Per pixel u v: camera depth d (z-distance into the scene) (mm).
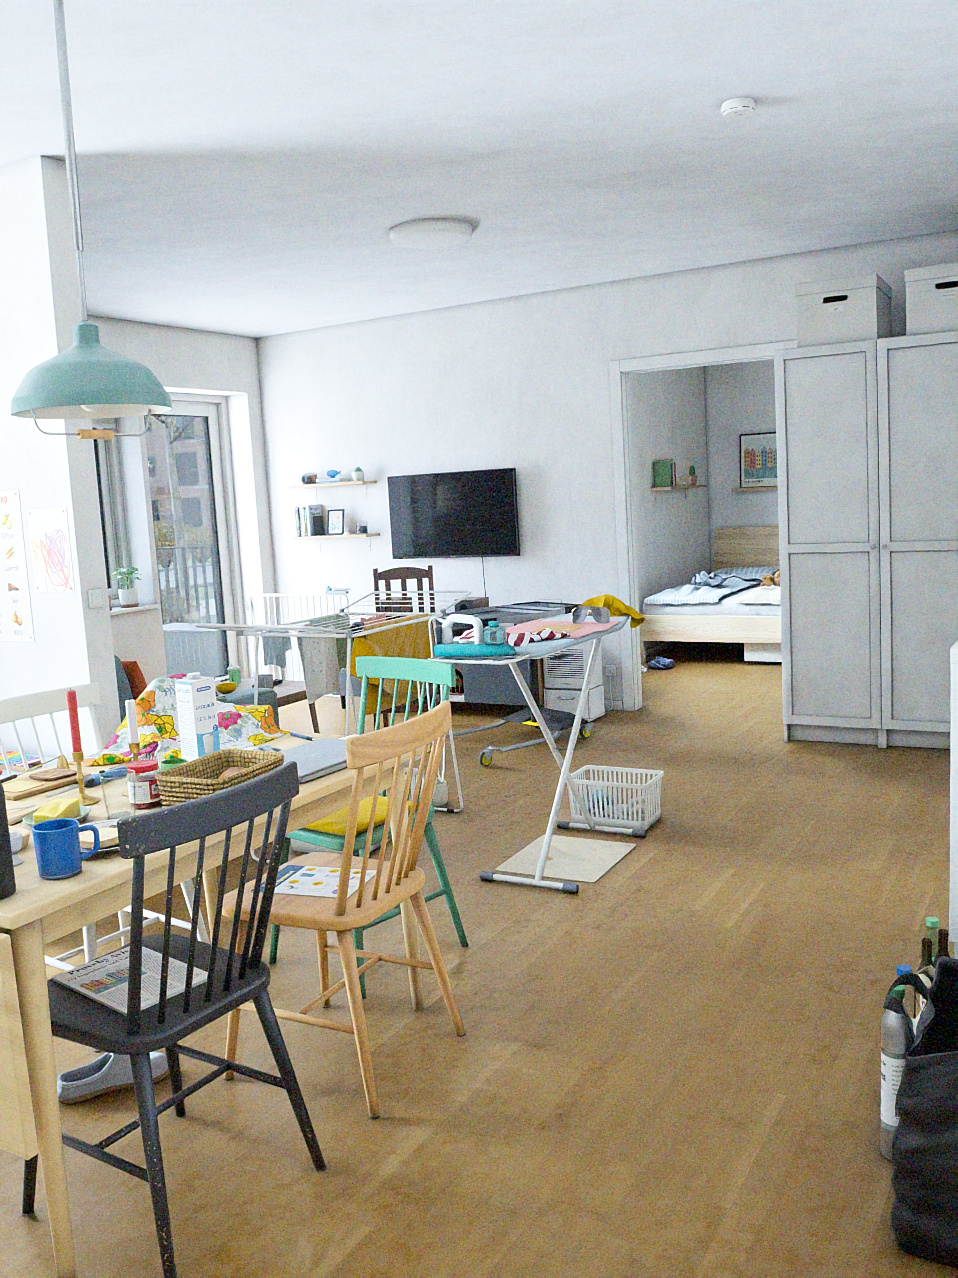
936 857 3876
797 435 5458
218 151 3662
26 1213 2141
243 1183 2220
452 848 4304
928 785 4771
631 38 2919
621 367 6465
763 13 2795
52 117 3237
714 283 6134
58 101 3114
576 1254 1956
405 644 4396
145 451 6925
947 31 2955
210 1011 2034
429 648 4543
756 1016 2804
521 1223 2051
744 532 10019
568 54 3008
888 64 3187
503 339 6838
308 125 3464
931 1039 2176
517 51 2968
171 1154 2334
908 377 5161
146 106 3204
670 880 3817
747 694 7045
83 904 1978
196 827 1882
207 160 3750
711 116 3589
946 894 3530
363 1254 1987
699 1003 2895
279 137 3561
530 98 3338
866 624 5419
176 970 2194
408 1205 2123
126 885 2067
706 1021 2795
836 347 5294
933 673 5291
